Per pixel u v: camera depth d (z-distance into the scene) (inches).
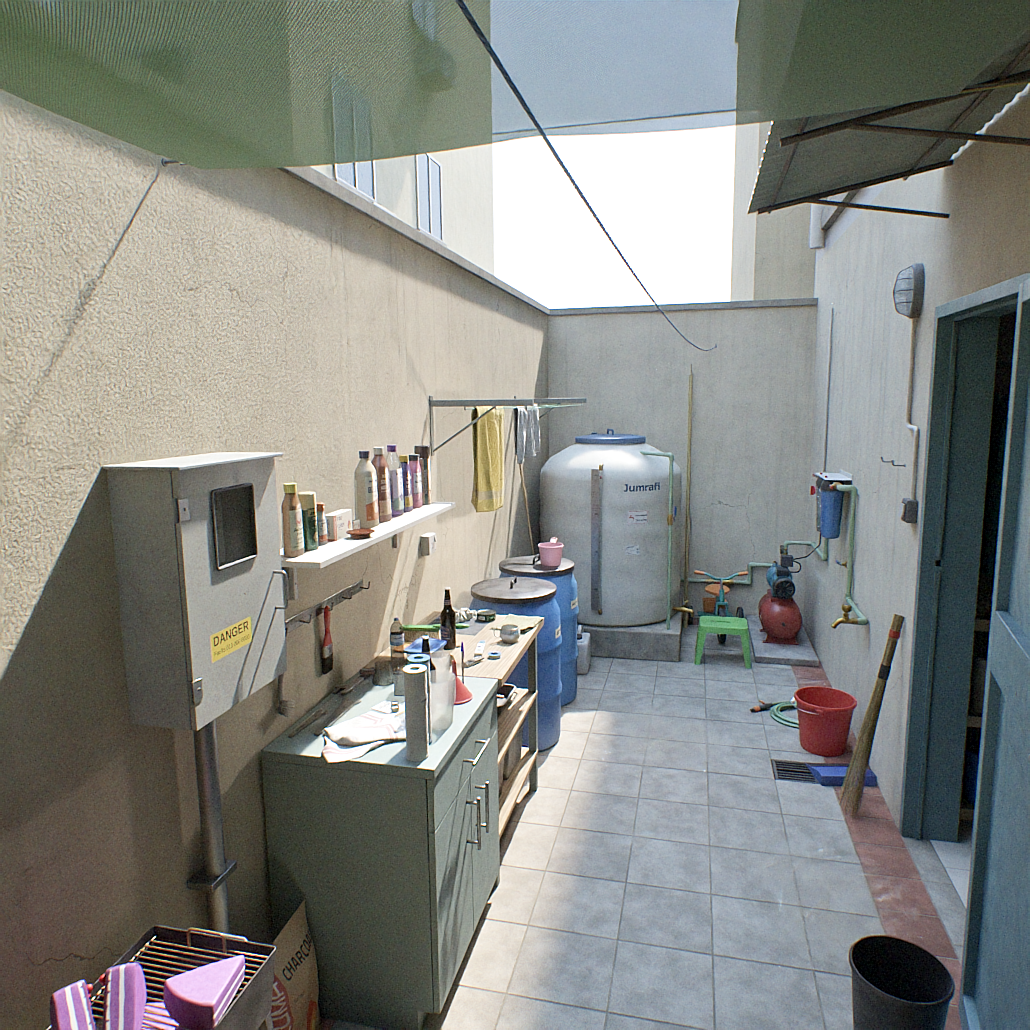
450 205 484.91
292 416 87.16
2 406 50.72
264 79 42.45
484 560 168.88
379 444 111.32
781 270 271.18
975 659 118.44
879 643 135.18
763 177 94.04
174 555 59.45
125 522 60.10
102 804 60.22
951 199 101.98
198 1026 49.73
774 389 220.80
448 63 41.45
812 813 124.82
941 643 112.40
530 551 216.42
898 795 120.69
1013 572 73.79
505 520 186.85
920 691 114.11
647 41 37.77
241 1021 53.43
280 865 83.09
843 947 94.48
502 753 107.93
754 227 277.42
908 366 120.84
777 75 42.93
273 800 82.03
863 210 157.15
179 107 47.03
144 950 57.86
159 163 64.84
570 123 53.16
